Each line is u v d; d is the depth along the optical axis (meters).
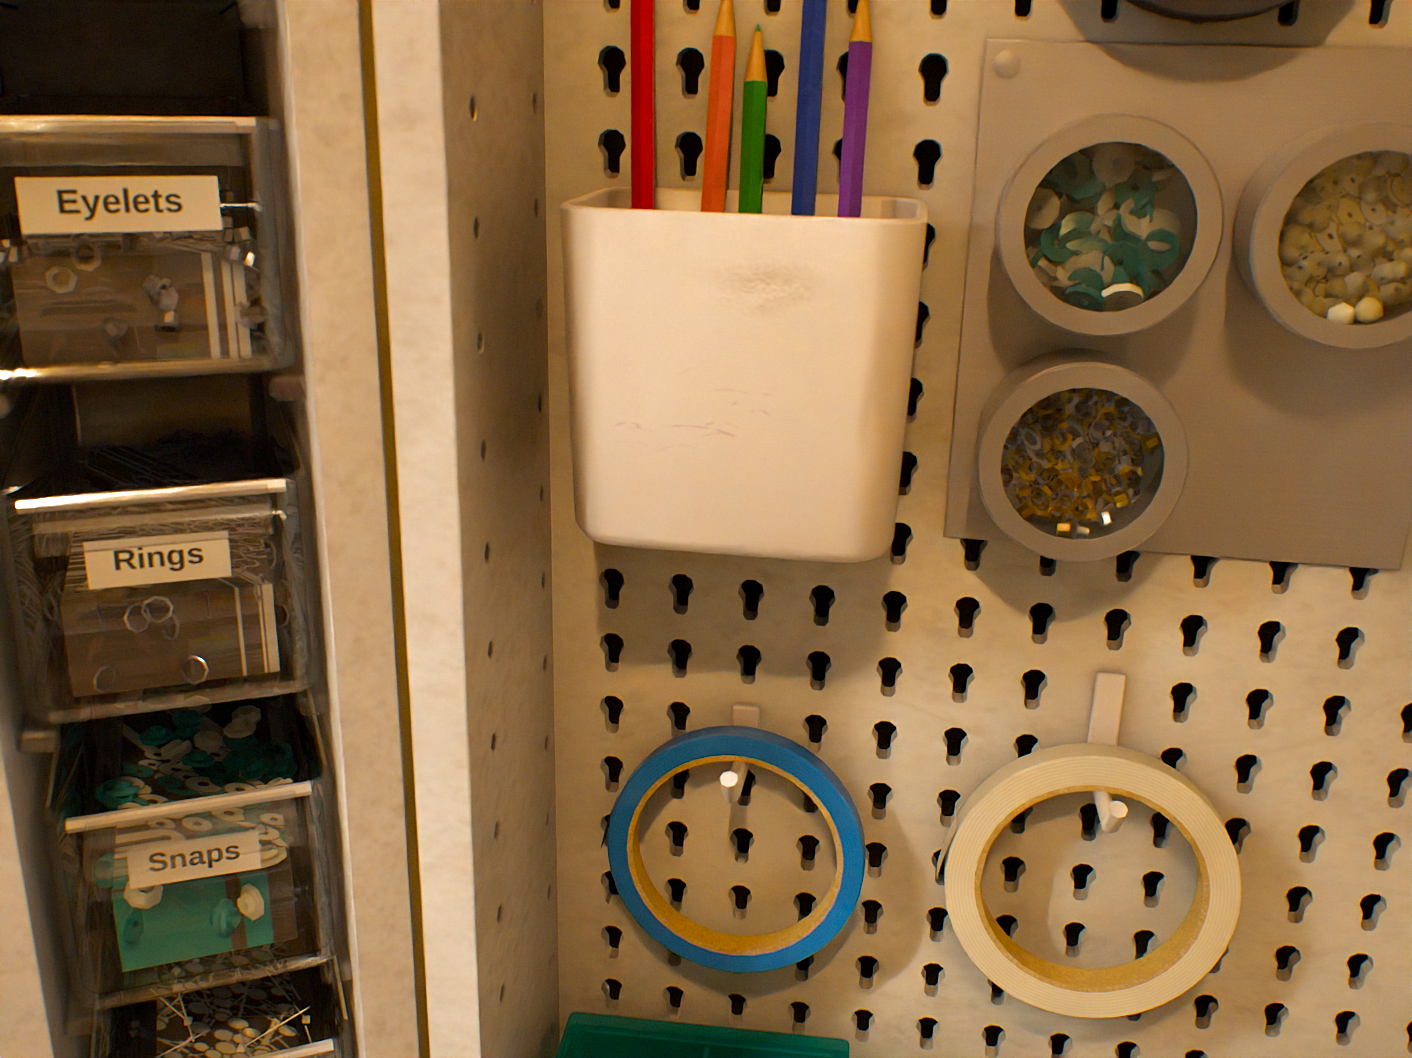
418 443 0.366
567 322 0.378
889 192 0.416
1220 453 0.424
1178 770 0.464
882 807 0.505
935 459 0.441
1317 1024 0.486
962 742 0.476
